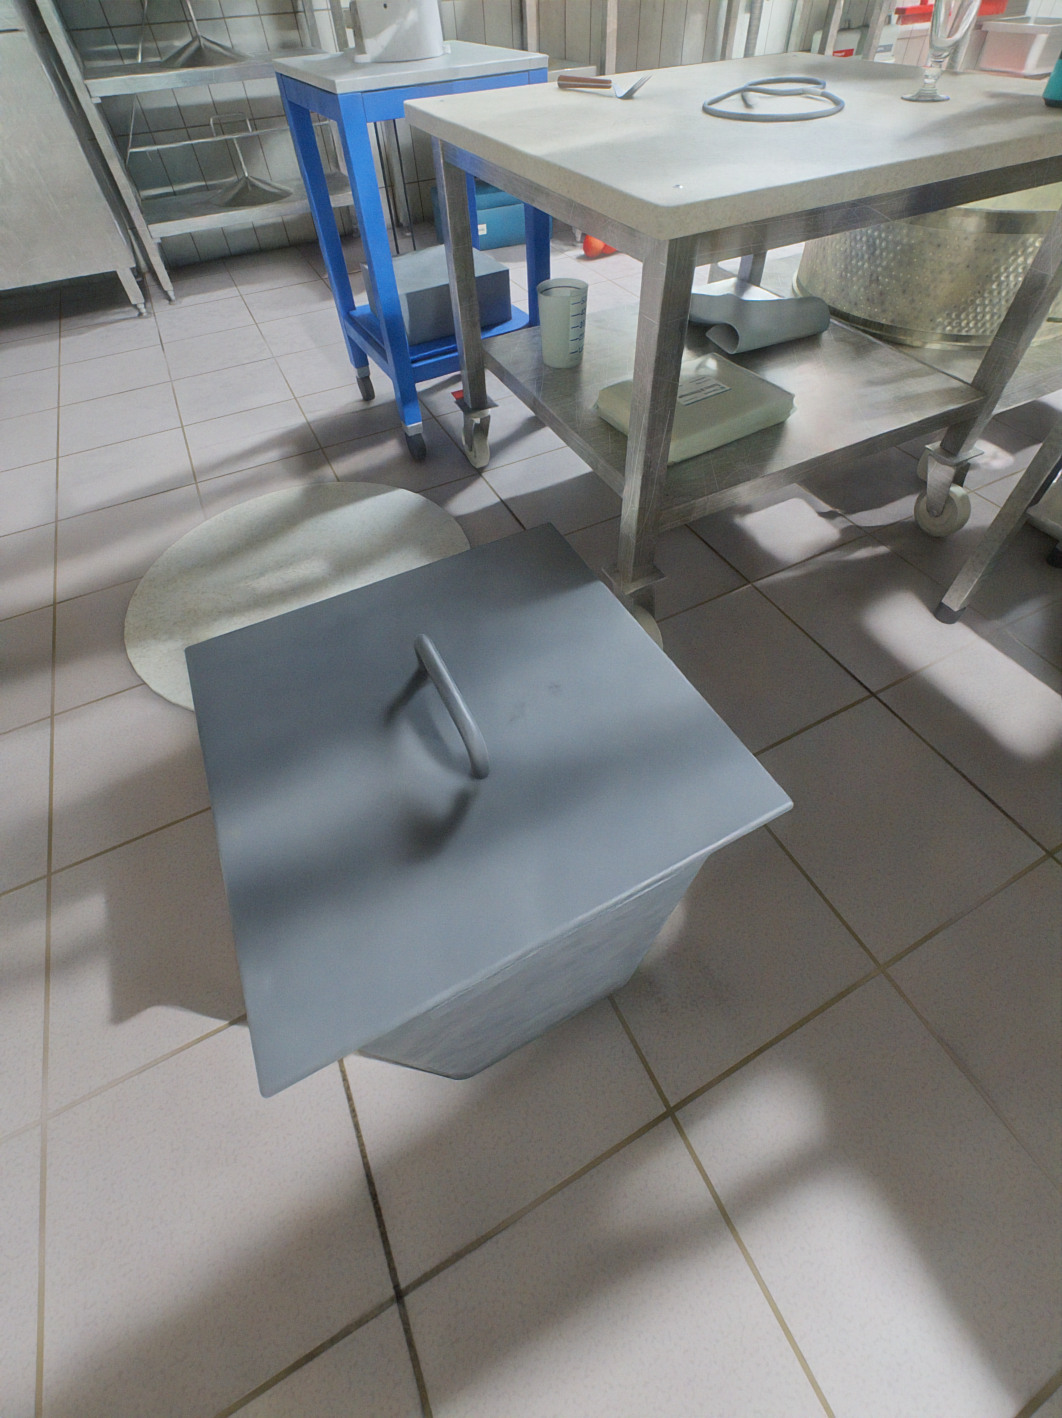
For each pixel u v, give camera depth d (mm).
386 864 349
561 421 1006
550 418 1037
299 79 1069
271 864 352
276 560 1208
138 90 1801
